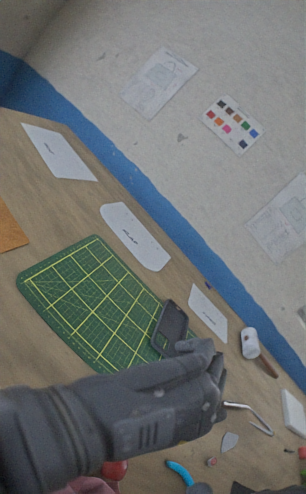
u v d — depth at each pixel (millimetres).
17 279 248
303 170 571
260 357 532
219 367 133
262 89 568
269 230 655
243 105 610
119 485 114
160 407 91
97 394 88
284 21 444
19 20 710
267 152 613
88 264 372
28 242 305
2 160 384
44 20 815
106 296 347
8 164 392
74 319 270
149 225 703
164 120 733
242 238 702
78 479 98
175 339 376
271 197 637
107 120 823
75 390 89
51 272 300
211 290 689
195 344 162
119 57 743
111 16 706
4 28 693
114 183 747
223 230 726
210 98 650
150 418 85
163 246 664
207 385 108
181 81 671
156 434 82
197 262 785
